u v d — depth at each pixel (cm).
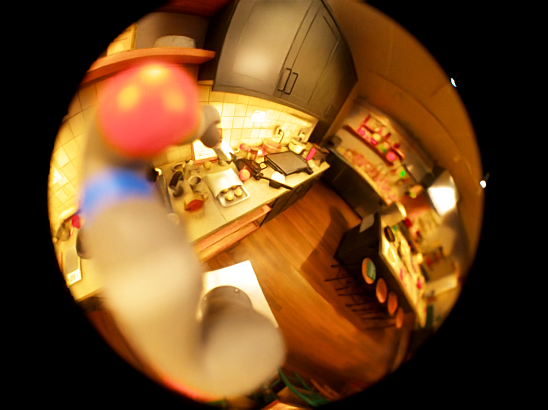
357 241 133.2
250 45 21.4
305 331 74.9
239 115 77.6
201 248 66.4
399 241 89.7
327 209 230.7
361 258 118.4
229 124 78.6
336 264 149.5
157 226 7.0
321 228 190.4
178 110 8.2
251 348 7.1
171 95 6.5
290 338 67.4
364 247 112.4
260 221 137.4
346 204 273.9
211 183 64.4
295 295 107.1
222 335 8.3
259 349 7.2
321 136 221.1
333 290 118.7
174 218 9.8
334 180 275.7
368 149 222.1
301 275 126.8
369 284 111.4
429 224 113.8
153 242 6.0
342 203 269.1
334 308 99.3
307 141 194.6
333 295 113.3
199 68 32.5
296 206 206.0
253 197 71.4
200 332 8.1
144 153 8.2
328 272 137.4
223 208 59.7
